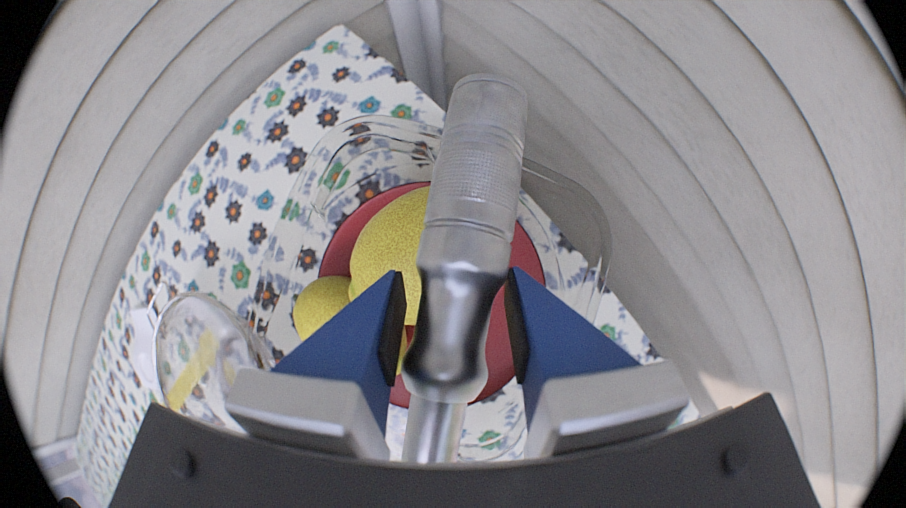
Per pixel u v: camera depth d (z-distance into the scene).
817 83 0.108
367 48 0.451
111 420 0.361
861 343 0.143
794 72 0.126
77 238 0.264
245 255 0.414
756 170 0.257
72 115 0.147
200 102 0.394
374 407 0.065
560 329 0.071
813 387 0.260
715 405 0.705
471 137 0.091
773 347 0.363
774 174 0.226
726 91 0.226
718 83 0.228
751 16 0.130
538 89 0.542
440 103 0.968
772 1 0.098
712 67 0.221
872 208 0.099
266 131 0.436
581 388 0.051
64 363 0.289
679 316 0.644
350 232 0.289
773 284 0.310
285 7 0.370
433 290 0.087
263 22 0.364
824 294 0.205
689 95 0.284
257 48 0.408
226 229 0.418
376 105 0.438
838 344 0.188
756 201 0.281
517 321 0.079
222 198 0.424
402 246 0.164
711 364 0.617
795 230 0.228
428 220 0.092
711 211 0.378
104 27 0.119
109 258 0.381
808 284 0.232
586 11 0.311
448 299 0.085
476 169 0.088
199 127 0.431
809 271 0.224
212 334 0.400
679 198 0.424
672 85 0.296
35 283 0.173
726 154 0.289
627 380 0.051
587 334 0.068
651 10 0.231
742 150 0.262
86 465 0.319
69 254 0.253
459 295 0.085
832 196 0.153
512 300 0.086
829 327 0.204
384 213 0.176
